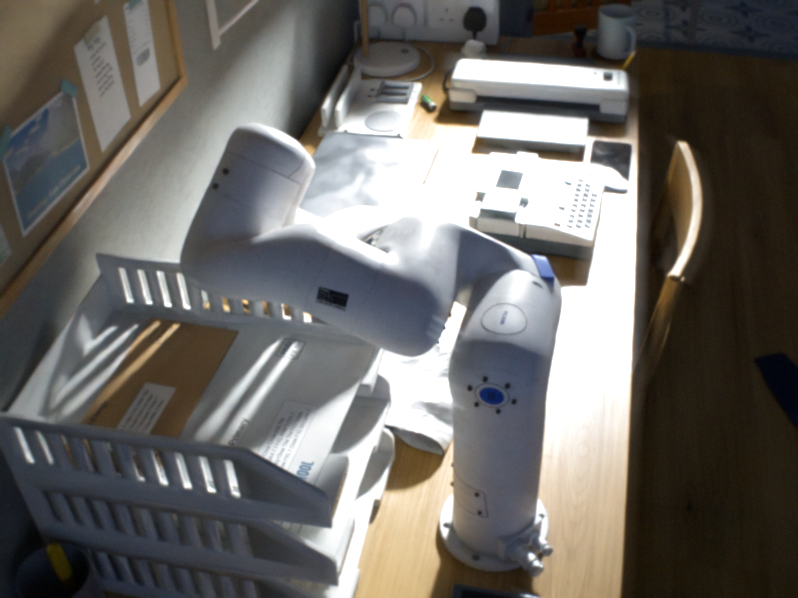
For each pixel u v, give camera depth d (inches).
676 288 52.40
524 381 34.08
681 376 90.72
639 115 130.19
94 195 41.97
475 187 64.41
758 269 102.90
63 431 34.01
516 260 37.41
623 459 45.53
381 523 43.29
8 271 36.37
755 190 114.92
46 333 40.49
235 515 34.95
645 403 88.22
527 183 59.57
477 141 69.11
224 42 56.44
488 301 35.97
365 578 41.03
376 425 42.19
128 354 40.94
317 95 76.69
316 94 76.39
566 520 42.92
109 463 34.69
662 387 89.72
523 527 40.51
